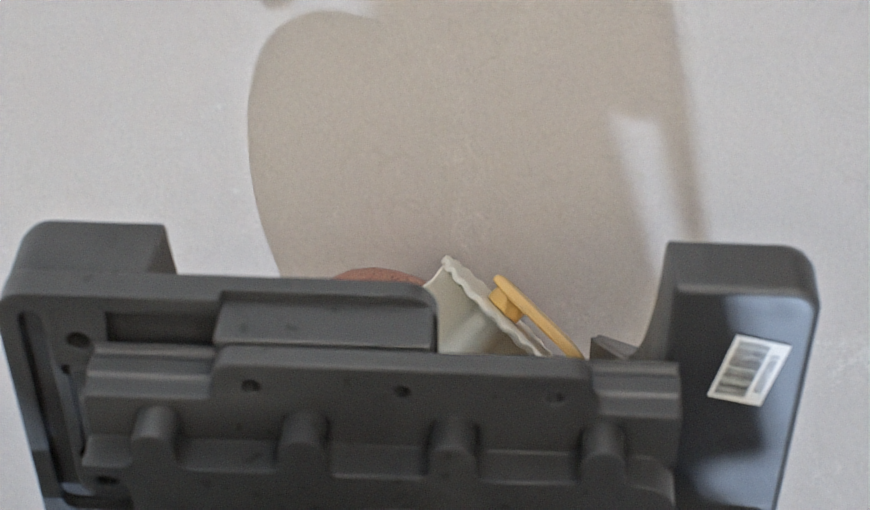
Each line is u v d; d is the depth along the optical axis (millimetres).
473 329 341
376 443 226
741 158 397
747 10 385
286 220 412
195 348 228
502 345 346
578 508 225
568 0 387
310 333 223
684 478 255
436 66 395
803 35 386
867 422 418
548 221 407
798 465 424
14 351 234
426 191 406
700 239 405
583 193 403
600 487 221
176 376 225
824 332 411
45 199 415
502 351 347
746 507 259
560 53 392
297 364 217
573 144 399
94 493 255
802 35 386
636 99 394
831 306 408
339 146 404
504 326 328
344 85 399
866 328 410
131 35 399
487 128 400
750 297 229
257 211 412
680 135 396
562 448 225
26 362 236
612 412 220
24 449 441
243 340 222
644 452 224
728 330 233
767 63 389
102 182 413
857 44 385
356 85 399
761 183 399
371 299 226
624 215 405
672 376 226
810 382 416
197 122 405
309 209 411
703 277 230
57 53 402
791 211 401
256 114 403
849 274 405
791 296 228
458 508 226
